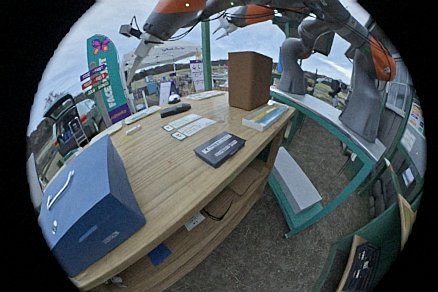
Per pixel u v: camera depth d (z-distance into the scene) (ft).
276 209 3.290
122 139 1.064
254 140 0.963
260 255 2.266
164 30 0.510
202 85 7.893
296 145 5.873
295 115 4.351
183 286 1.545
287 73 2.130
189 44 9.436
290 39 1.546
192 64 6.671
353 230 1.978
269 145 2.480
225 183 0.705
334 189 3.525
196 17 0.565
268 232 2.754
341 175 4.020
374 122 0.668
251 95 1.357
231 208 1.938
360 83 0.682
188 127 1.151
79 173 0.286
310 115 1.519
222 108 1.587
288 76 2.144
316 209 2.429
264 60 1.209
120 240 0.308
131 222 0.351
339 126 1.030
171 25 0.498
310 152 5.400
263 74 1.344
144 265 1.004
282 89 2.370
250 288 1.561
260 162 2.803
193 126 1.163
